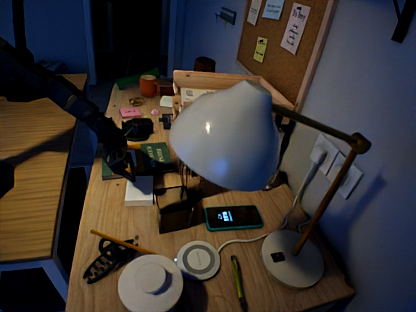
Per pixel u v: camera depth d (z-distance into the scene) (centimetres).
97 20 386.4
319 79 65.2
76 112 48.9
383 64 45.9
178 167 74.7
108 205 61.9
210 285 49.2
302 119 31.0
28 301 77.5
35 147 70.8
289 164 80.7
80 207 118.9
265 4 90.2
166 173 75.3
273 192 75.4
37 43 252.4
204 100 26.7
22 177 60.2
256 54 99.0
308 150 70.9
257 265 54.5
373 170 49.5
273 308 46.8
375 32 47.0
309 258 54.8
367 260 50.5
